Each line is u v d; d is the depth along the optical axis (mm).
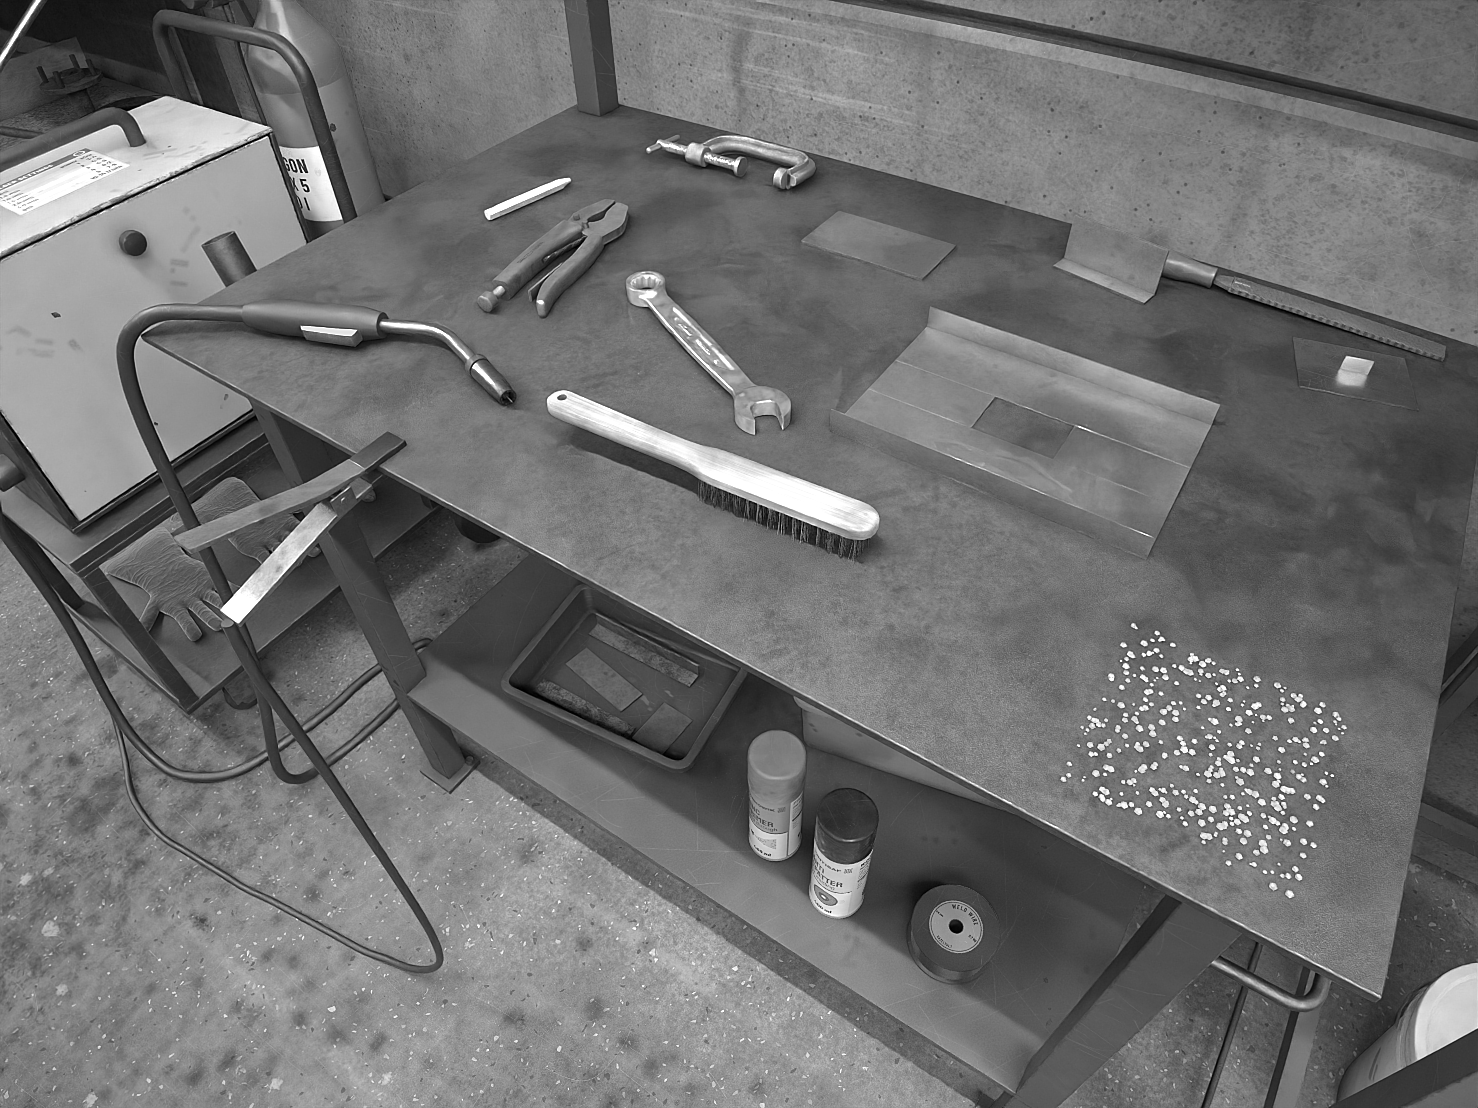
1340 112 849
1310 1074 1162
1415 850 1345
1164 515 676
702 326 857
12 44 1336
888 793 1186
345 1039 1218
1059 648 597
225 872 1374
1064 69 963
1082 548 657
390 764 1511
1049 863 1116
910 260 928
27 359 1067
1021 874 1107
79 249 1067
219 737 1549
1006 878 1104
